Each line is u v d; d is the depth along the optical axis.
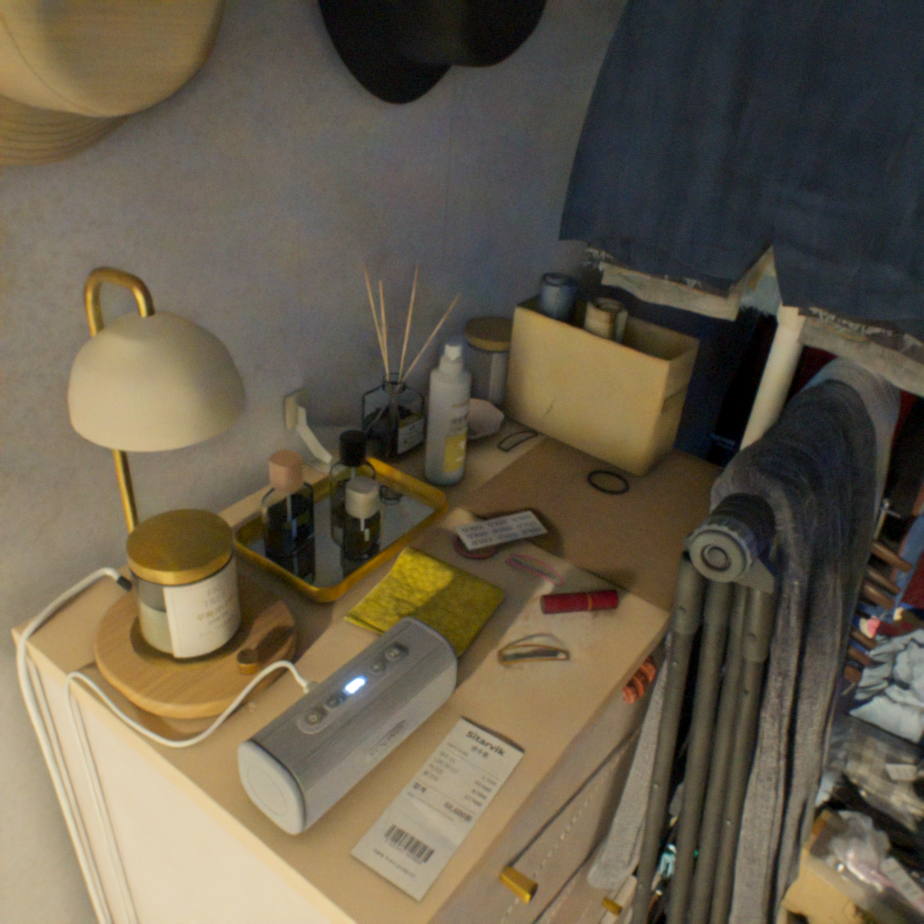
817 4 0.623
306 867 0.557
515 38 0.798
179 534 0.657
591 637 0.755
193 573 0.628
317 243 0.871
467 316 1.165
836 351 0.793
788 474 0.737
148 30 0.500
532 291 1.290
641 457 0.961
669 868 1.696
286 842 0.571
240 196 0.767
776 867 0.972
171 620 0.647
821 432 0.826
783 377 0.951
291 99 0.771
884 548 1.440
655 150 0.742
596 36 1.154
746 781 0.825
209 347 0.560
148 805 0.698
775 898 1.000
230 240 0.777
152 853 0.750
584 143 0.788
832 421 0.836
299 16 0.742
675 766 1.017
